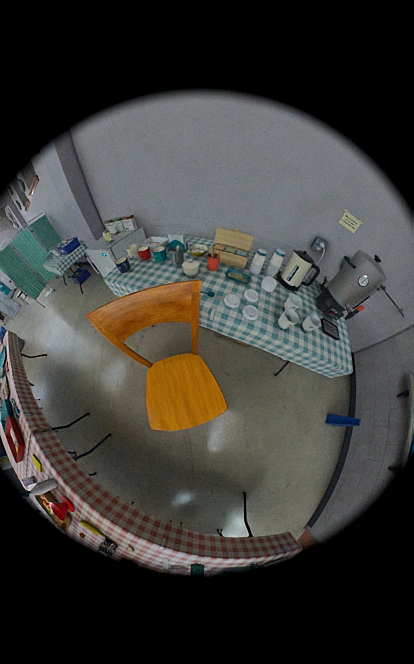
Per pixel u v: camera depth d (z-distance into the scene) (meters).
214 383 0.677
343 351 0.458
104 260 0.863
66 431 0.711
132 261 0.753
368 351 0.822
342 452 0.558
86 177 0.406
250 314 0.533
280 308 0.570
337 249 0.481
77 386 0.983
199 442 0.847
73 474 0.204
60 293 1.716
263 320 0.534
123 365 1.139
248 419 0.935
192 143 0.258
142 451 0.773
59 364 1.070
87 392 0.971
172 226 0.927
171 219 0.861
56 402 0.842
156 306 0.433
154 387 0.662
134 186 0.587
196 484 0.642
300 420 0.880
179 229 0.939
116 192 0.634
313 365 0.528
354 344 0.984
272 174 0.328
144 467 0.695
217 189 0.540
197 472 0.706
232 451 0.801
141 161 0.378
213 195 0.589
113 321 0.392
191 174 0.472
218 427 0.910
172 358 0.743
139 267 0.711
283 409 0.953
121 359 1.166
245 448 0.808
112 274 0.695
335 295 0.439
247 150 0.243
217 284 0.629
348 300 0.379
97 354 1.175
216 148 0.275
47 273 1.427
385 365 0.510
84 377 1.041
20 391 0.301
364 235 0.266
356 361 0.995
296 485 0.519
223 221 0.754
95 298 1.571
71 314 1.441
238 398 1.026
